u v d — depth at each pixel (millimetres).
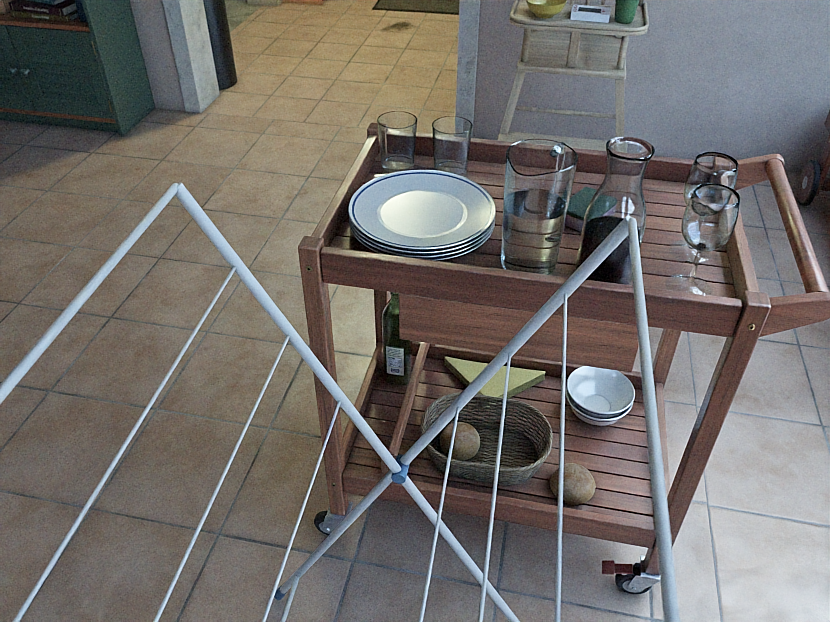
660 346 1632
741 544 1632
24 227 2621
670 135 2968
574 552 1616
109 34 2987
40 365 2071
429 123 3283
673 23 2699
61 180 2882
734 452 1834
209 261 2462
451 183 1298
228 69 3534
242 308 2270
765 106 2817
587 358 1150
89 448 1840
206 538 1641
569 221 1246
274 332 2183
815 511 1699
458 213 1233
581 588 1550
